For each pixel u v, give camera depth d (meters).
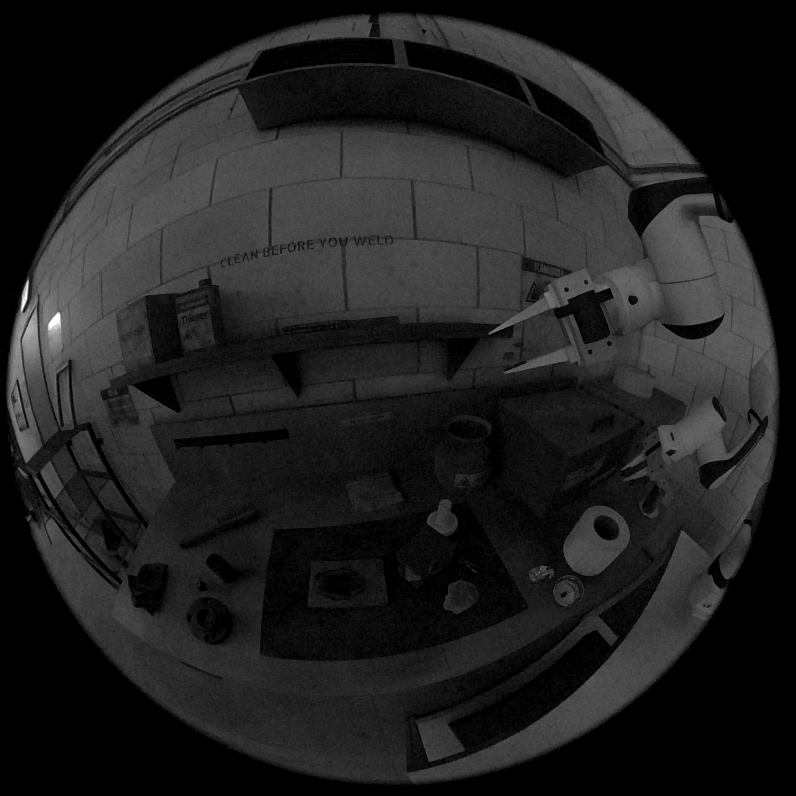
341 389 0.690
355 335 0.430
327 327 0.499
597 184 0.498
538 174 0.490
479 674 0.506
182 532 0.442
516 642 0.234
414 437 0.766
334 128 0.352
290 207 0.452
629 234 0.631
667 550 0.286
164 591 0.244
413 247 0.567
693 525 0.393
